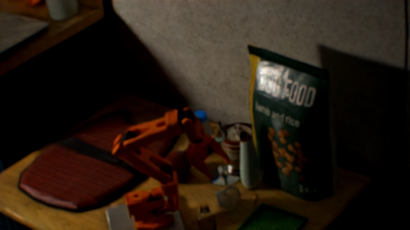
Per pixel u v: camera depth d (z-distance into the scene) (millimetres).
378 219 2071
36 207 2055
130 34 2376
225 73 2187
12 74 2194
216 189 2020
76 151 2207
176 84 2347
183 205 1984
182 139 2224
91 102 2436
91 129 2291
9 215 2065
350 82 1916
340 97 1959
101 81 2444
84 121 2368
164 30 2268
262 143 1961
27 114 2267
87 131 2285
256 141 1974
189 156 1822
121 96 2460
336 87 1952
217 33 2133
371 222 2093
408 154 1904
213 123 2270
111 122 2306
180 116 1789
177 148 2191
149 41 2334
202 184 2044
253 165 1955
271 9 1969
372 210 2070
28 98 2255
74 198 2029
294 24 1944
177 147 2195
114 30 2417
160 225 1885
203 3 2114
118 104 2423
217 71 2205
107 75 2456
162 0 2213
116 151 1813
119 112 2345
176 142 2215
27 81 2237
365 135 1964
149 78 2417
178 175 2031
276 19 1974
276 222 1879
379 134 1934
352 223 1987
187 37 2218
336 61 1913
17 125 2251
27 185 2110
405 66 1704
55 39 2256
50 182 2103
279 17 1964
